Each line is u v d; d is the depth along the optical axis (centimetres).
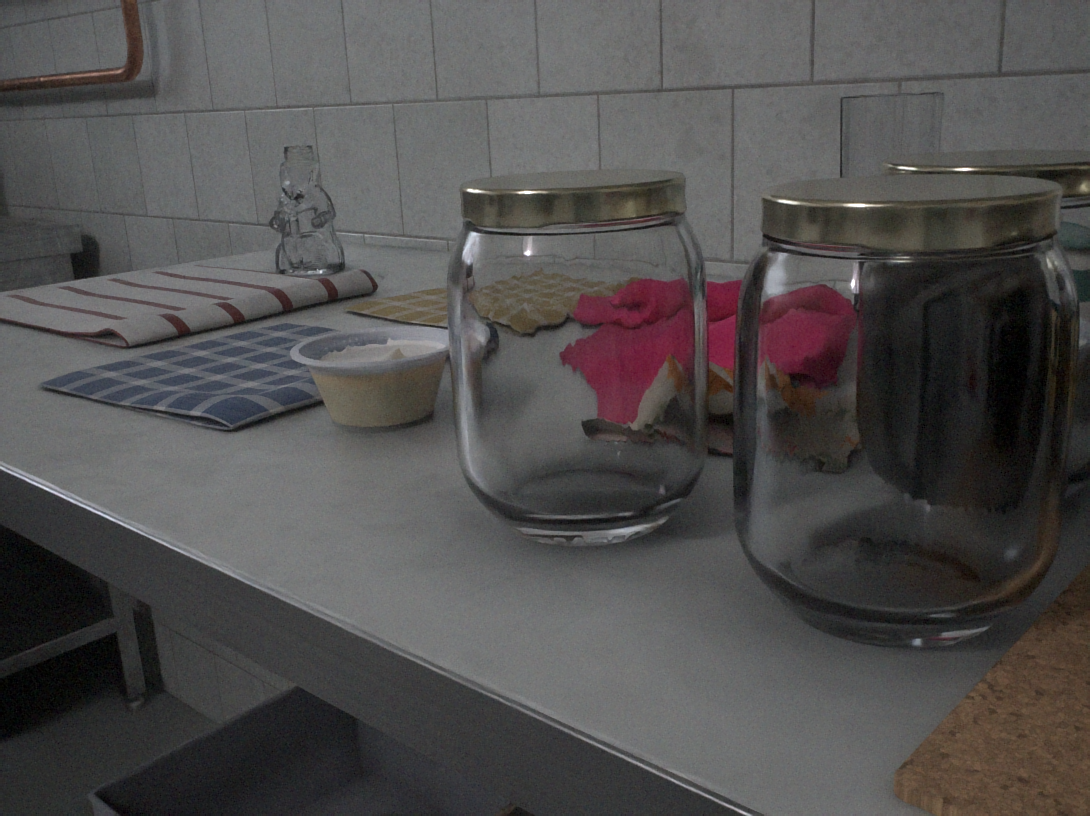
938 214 28.2
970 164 38.5
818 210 29.6
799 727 29.1
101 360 76.4
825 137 89.0
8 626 192.3
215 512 46.6
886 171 41.3
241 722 125.1
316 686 38.0
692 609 36.0
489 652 33.8
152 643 205.7
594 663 32.9
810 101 89.1
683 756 28.1
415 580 39.1
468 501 46.5
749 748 28.3
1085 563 37.9
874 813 25.6
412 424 57.9
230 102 144.8
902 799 25.9
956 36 80.1
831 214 29.3
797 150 91.0
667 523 43.1
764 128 92.5
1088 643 31.8
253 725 126.5
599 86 103.2
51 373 73.3
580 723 29.8
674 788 27.1
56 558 228.4
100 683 211.0
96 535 47.8
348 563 40.8
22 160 192.2
